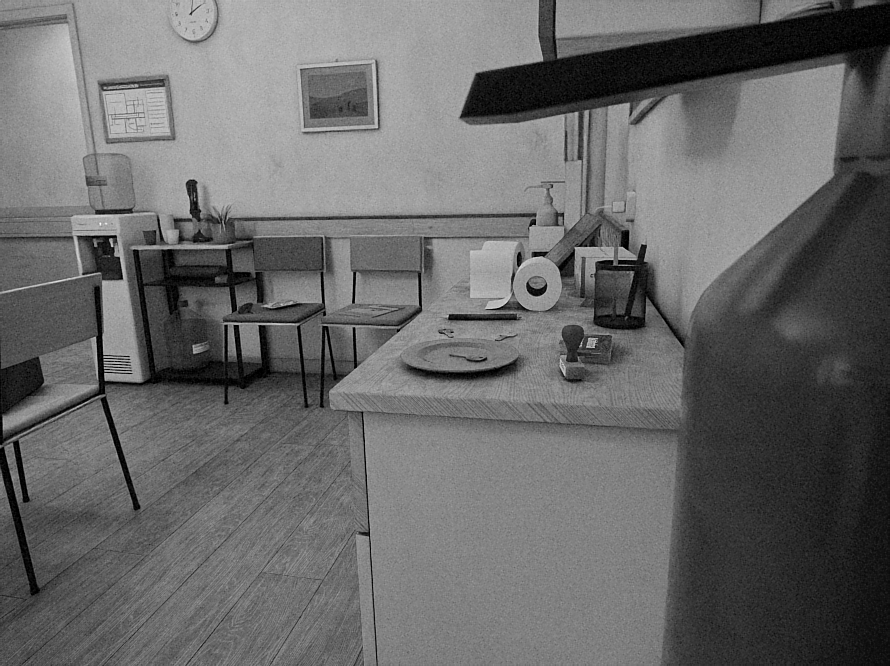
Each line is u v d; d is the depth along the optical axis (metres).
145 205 3.457
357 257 3.146
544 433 0.616
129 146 3.391
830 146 0.390
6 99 5.213
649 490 0.606
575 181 1.812
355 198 3.176
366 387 0.651
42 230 5.429
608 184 2.609
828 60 0.150
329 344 3.293
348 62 2.995
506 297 1.124
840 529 0.135
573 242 1.422
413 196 3.107
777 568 0.147
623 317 0.959
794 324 0.139
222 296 3.489
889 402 0.124
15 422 1.586
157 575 1.655
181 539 1.827
